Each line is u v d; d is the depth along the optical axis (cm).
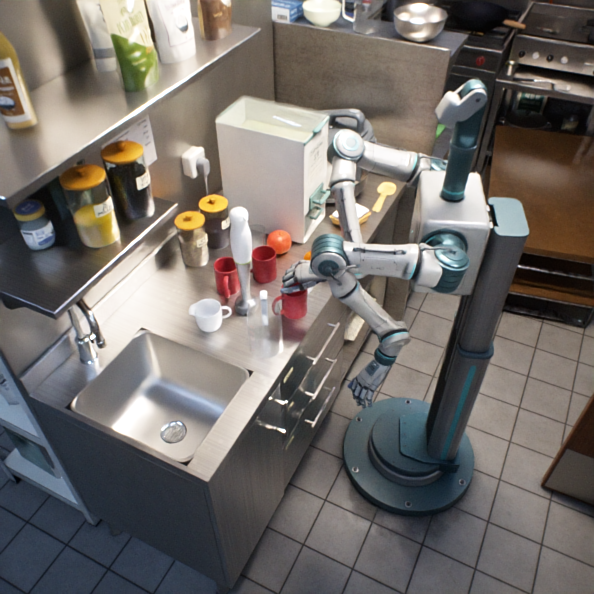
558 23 361.8
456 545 215.1
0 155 109.8
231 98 207.0
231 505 162.8
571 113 411.3
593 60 337.5
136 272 185.8
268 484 190.9
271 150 183.8
